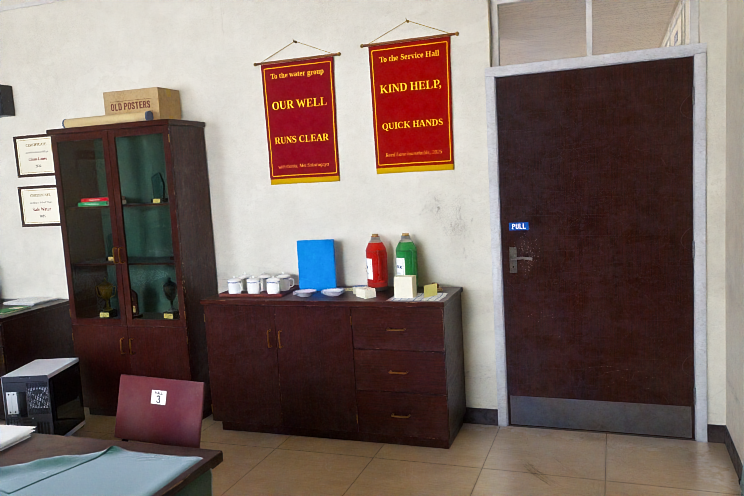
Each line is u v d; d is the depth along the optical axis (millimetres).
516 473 3427
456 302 3913
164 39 4521
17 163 5062
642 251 3676
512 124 3824
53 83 4876
